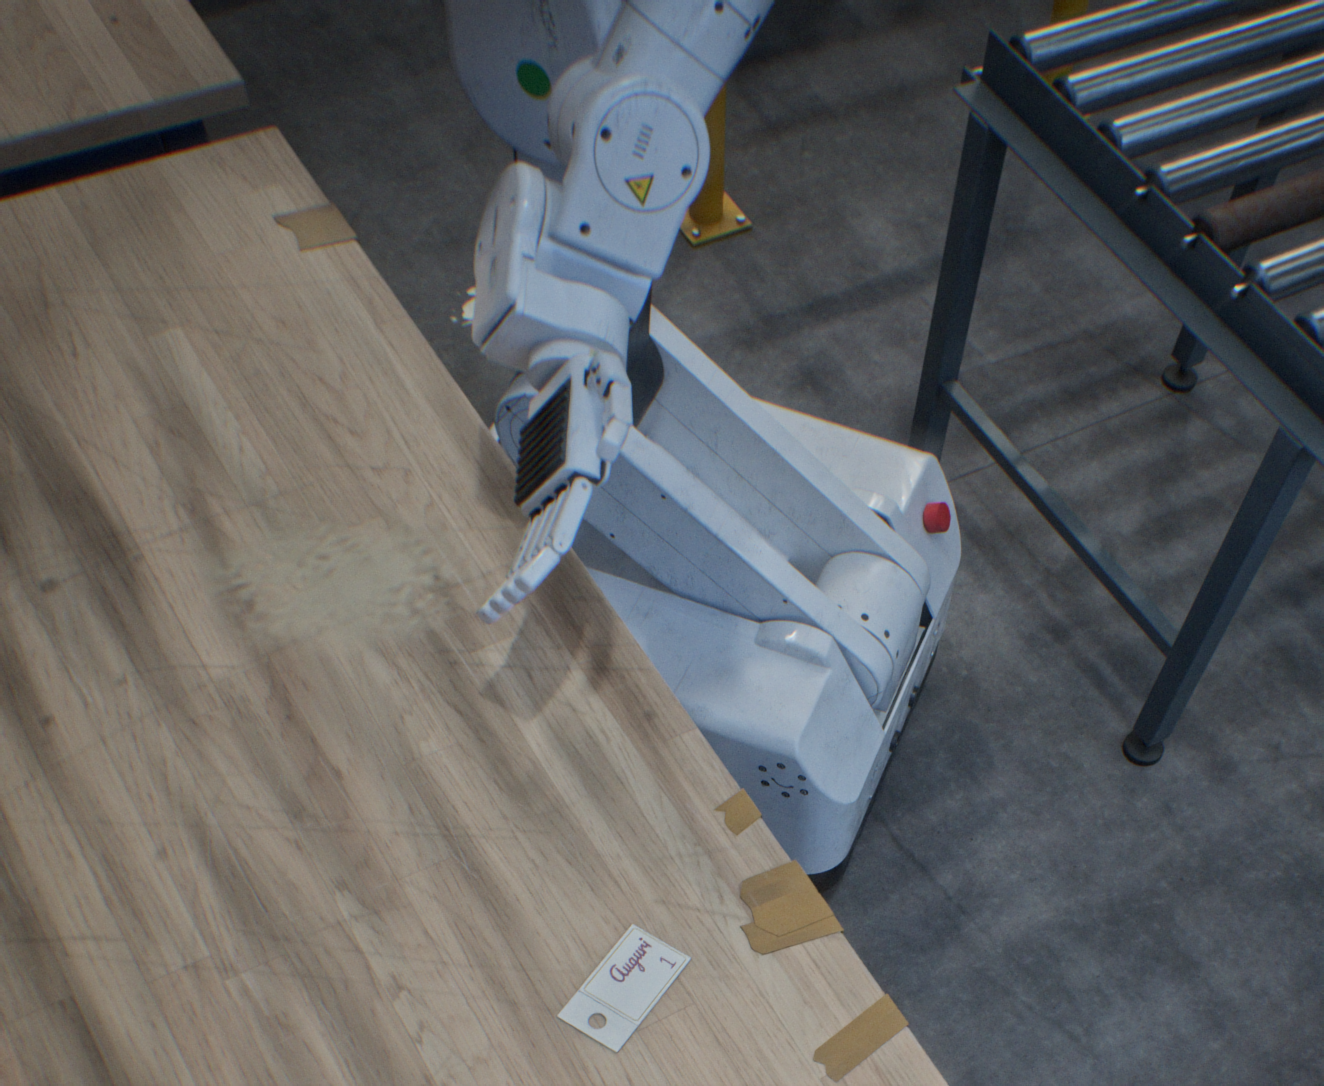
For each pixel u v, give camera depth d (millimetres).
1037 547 2283
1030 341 2489
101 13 1281
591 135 857
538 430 923
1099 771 2102
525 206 888
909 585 1766
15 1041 857
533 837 947
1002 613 2218
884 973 1929
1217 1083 1897
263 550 1032
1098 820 2064
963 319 2020
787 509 1745
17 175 1245
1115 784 2094
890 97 2754
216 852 923
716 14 856
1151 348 2506
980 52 2839
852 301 2497
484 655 1008
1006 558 2268
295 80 2635
